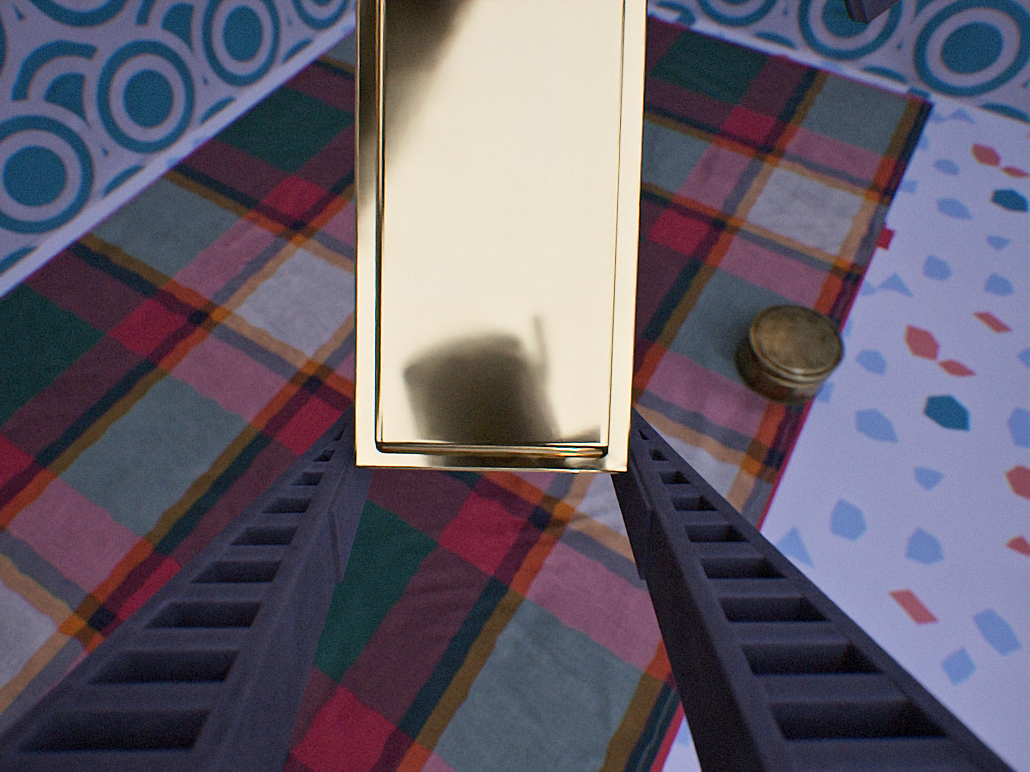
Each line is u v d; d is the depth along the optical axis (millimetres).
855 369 526
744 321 550
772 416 491
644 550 108
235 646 76
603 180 108
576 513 460
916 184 640
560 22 106
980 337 543
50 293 563
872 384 518
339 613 424
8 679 402
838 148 666
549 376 111
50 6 514
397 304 109
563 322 110
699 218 613
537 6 106
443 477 474
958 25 658
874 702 70
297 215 613
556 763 380
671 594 94
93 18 545
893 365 528
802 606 85
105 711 68
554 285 109
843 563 443
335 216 613
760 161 655
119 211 615
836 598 431
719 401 498
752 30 766
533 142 107
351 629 419
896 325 549
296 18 725
